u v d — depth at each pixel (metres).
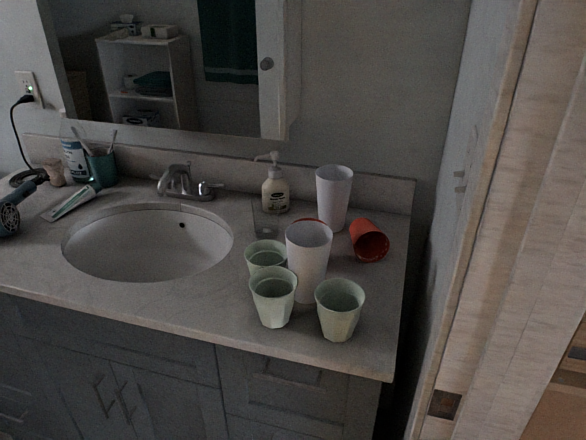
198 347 0.849
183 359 0.898
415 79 0.971
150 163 1.273
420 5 0.891
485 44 0.591
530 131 0.381
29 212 1.146
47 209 1.159
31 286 0.896
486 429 0.602
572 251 0.429
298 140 1.129
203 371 0.888
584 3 0.321
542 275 0.440
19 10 1.148
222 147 1.203
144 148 1.252
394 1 0.900
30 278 0.918
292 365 0.799
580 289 0.448
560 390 0.677
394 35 0.935
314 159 1.146
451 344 0.537
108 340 0.940
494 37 0.524
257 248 0.882
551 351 0.501
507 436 0.598
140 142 1.270
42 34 1.168
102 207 1.167
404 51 0.947
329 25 0.960
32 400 1.203
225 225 1.110
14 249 1.006
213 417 0.972
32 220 1.112
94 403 1.117
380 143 1.073
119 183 1.284
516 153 0.395
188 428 1.047
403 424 0.960
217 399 0.927
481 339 0.520
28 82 1.258
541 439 0.748
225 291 0.886
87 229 1.142
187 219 1.200
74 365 1.024
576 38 0.335
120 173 1.325
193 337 0.809
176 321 0.815
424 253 1.144
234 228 1.081
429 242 1.040
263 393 0.884
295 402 0.871
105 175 1.237
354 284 0.773
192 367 0.893
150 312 0.835
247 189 1.228
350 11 0.934
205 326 0.805
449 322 0.527
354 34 0.956
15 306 0.965
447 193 0.805
